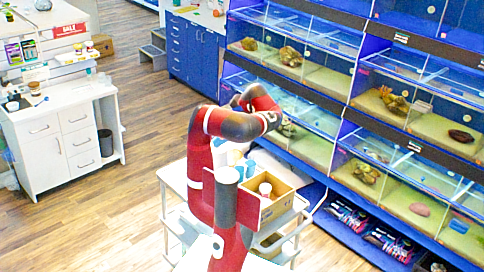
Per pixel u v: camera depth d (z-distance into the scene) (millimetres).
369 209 2993
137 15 7146
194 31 4473
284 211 2197
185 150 4000
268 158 3688
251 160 2421
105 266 2867
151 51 5365
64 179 3409
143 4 7301
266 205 2138
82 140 3364
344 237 3097
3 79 3094
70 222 3189
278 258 2392
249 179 2225
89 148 3442
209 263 1662
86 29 3354
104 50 5660
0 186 3462
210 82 4575
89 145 3429
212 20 4360
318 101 3052
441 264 2833
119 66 5471
